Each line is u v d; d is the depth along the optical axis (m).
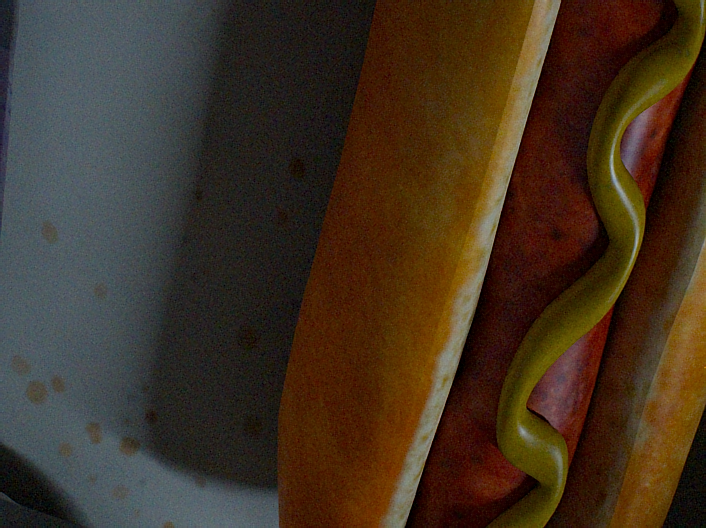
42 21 0.243
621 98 0.208
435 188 0.218
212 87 0.252
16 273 0.262
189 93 0.252
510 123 0.211
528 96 0.211
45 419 0.276
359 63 0.254
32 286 0.264
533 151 0.220
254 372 0.277
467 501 0.238
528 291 0.225
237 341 0.274
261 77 0.252
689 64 0.206
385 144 0.224
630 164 0.216
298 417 0.247
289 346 0.276
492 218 0.218
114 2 0.243
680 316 0.227
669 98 0.215
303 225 0.266
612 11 0.208
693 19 0.202
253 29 0.248
